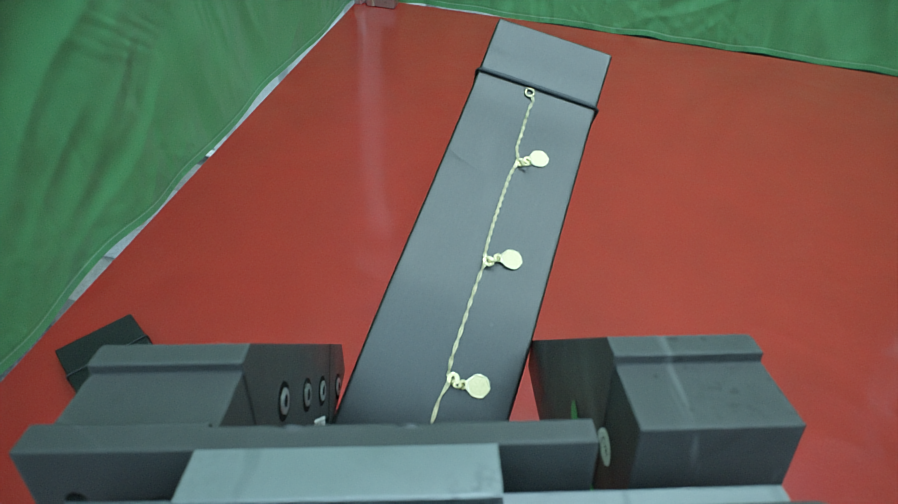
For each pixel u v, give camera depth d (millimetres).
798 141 626
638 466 87
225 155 543
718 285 458
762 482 90
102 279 423
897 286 469
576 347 122
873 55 760
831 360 409
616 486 96
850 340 424
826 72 759
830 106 690
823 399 385
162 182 483
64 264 401
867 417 377
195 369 93
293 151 554
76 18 364
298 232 472
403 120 607
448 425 80
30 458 76
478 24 800
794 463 350
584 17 805
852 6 722
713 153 597
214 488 71
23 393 352
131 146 436
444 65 704
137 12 421
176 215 478
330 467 73
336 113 609
